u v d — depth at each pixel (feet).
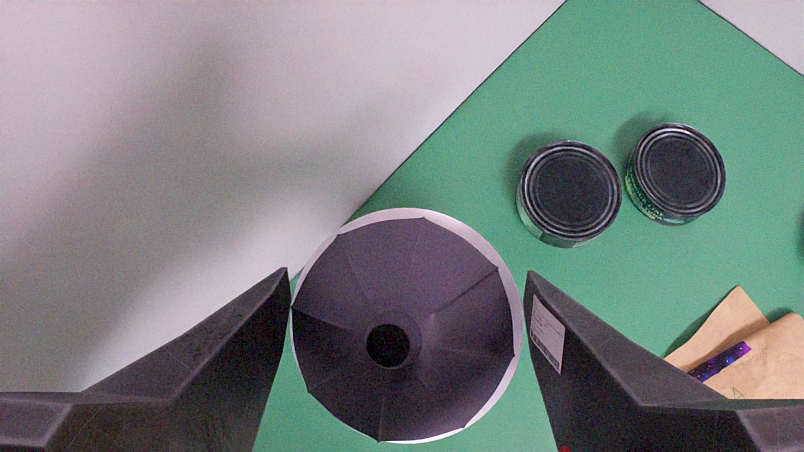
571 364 0.317
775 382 1.153
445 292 0.358
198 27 0.568
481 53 1.341
